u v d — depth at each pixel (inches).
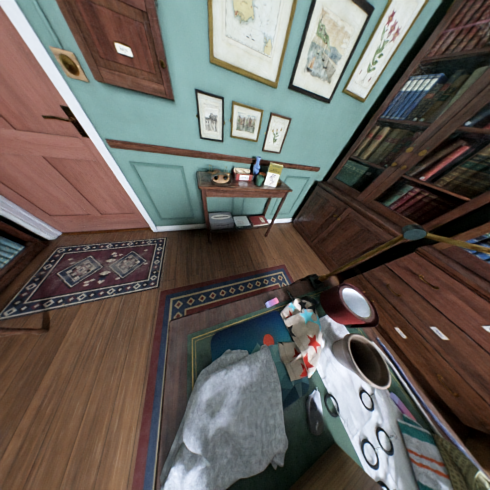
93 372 28.31
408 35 32.64
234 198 57.95
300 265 61.77
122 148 33.53
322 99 37.49
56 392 25.74
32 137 29.70
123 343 32.29
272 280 52.91
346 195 52.91
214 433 8.89
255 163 47.42
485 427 28.34
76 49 22.06
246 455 9.02
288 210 77.31
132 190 42.17
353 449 10.88
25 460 20.91
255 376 11.60
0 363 26.86
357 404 12.77
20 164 32.79
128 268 45.25
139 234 56.58
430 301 33.40
